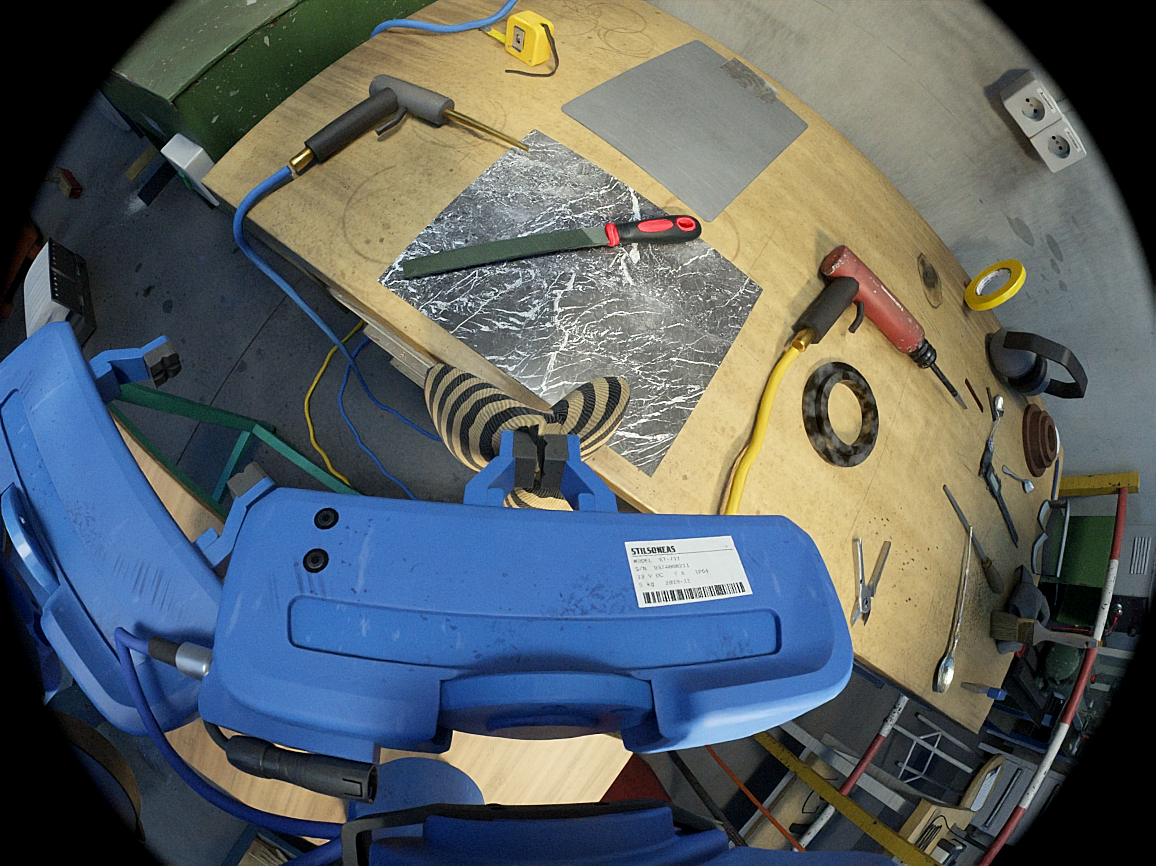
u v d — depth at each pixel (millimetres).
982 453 506
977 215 474
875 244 494
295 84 446
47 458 84
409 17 399
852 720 1354
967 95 324
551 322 388
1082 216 299
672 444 401
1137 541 421
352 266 360
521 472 169
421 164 382
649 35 466
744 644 112
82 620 74
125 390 471
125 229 987
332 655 89
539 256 392
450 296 373
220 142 404
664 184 428
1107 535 517
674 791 1194
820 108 529
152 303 1013
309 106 363
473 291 377
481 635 105
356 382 1149
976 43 243
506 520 130
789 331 441
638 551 129
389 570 110
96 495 96
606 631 111
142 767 788
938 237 540
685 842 66
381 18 467
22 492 71
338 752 81
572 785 419
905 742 1411
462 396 224
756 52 502
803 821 983
